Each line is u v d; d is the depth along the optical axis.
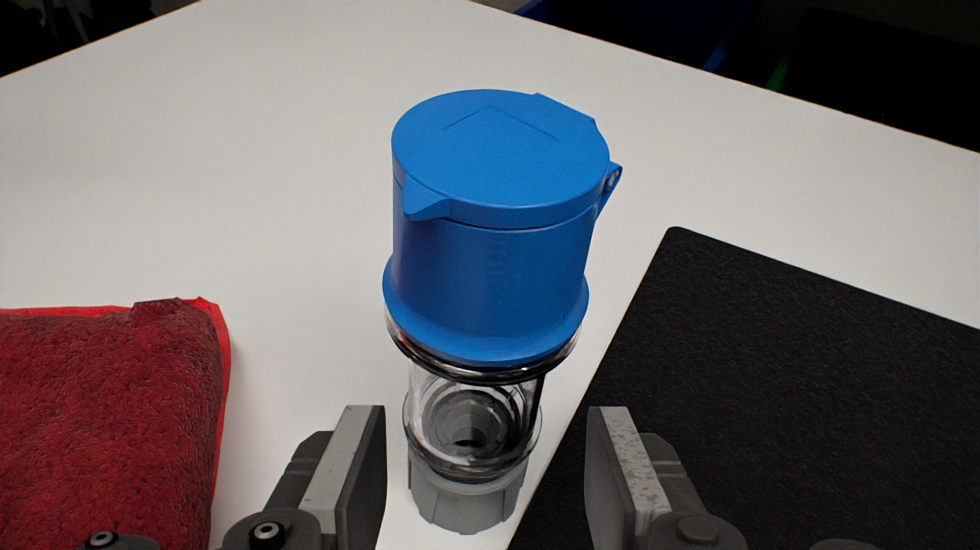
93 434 0.203
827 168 0.468
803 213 0.427
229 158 0.419
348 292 0.343
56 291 0.327
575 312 0.190
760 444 0.293
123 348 0.221
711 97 0.531
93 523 0.188
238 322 0.323
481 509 0.243
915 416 0.311
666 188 0.434
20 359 0.215
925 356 0.340
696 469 0.281
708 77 0.556
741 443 0.292
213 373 0.235
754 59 1.281
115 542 0.085
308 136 0.444
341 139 0.444
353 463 0.108
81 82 0.469
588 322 0.342
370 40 0.554
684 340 0.334
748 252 0.389
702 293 0.360
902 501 0.278
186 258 0.351
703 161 0.462
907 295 0.377
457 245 0.159
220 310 0.295
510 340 0.178
